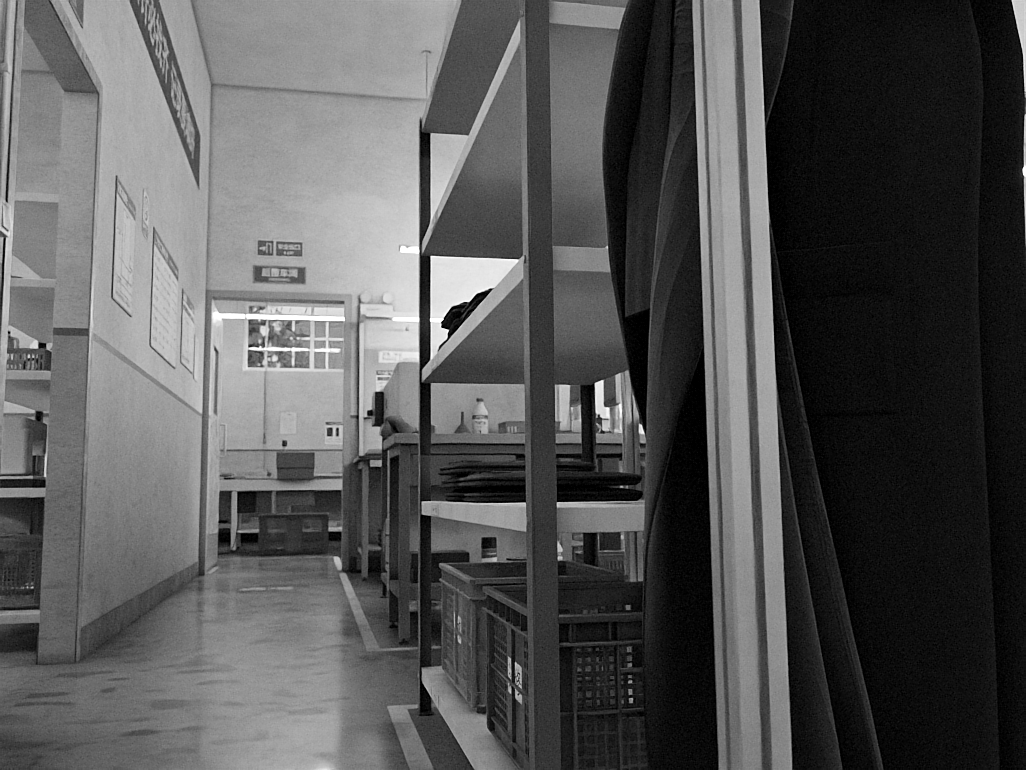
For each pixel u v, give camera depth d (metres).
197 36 6.620
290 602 5.228
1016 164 0.986
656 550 0.926
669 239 0.906
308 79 7.448
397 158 7.751
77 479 3.451
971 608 0.933
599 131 1.776
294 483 10.098
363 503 6.583
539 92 1.343
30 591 4.233
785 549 0.911
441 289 7.698
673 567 0.948
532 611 1.259
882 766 0.912
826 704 0.894
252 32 6.684
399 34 6.735
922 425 0.963
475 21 2.091
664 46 0.962
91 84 3.541
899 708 0.945
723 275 0.712
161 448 5.279
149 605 4.917
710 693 0.937
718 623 0.710
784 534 0.914
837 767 0.883
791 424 0.959
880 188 1.001
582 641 1.415
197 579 6.747
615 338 1.914
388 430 4.002
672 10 1.004
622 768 1.398
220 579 6.727
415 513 4.345
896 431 0.973
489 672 1.801
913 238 0.984
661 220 0.928
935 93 0.994
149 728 2.410
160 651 3.612
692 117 0.909
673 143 0.930
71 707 2.661
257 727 2.409
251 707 2.638
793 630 0.896
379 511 7.396
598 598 1.897
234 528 9.929
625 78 0.996
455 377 2.526
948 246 0.977
